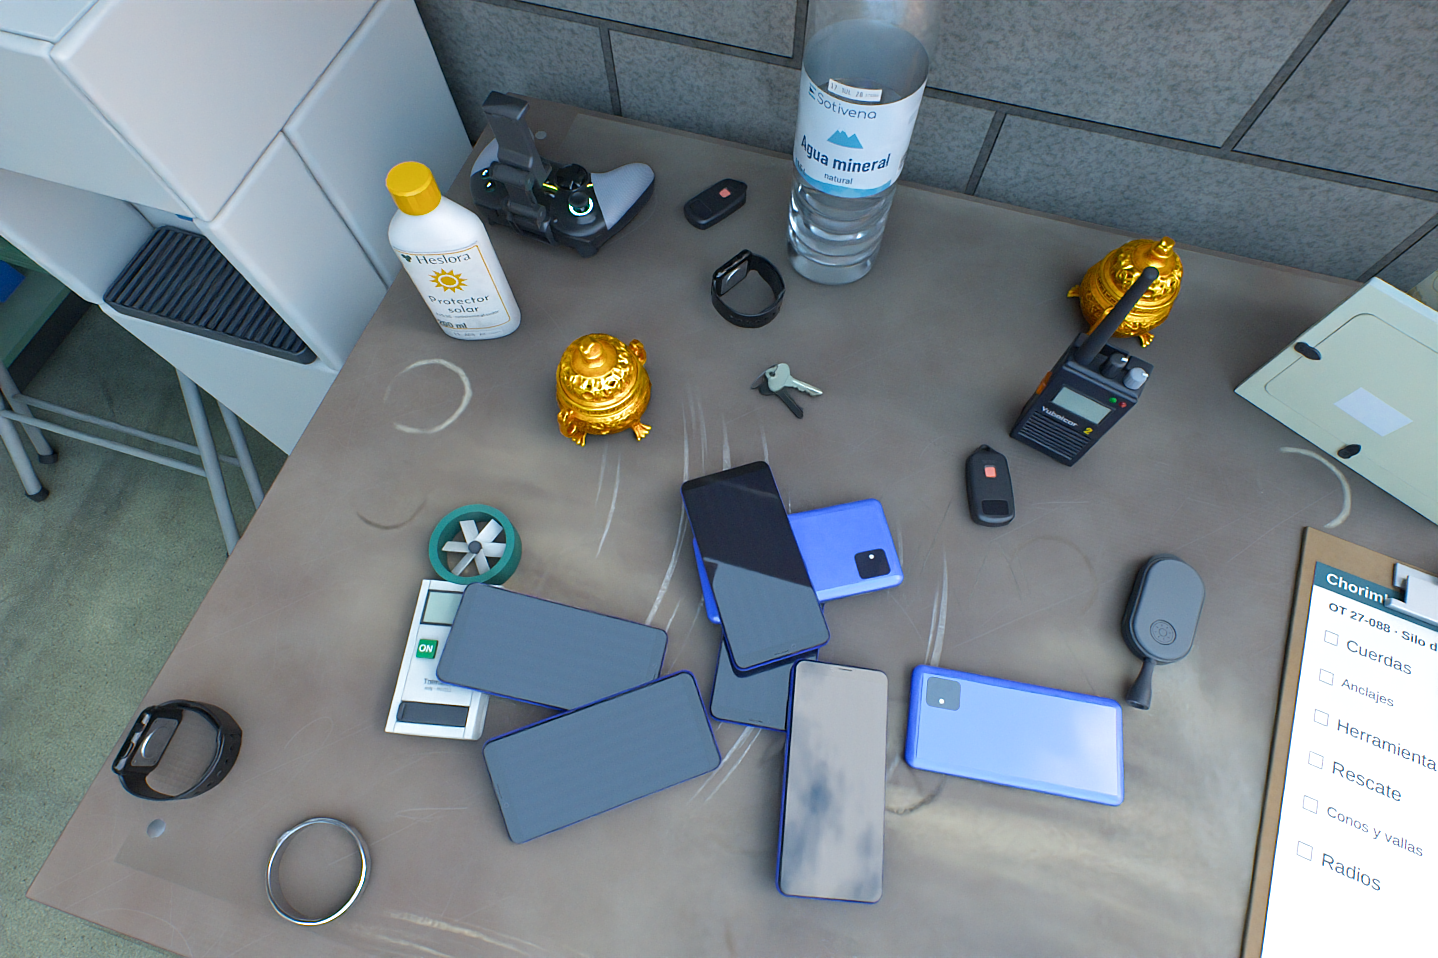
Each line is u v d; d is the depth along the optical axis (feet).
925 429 2.022
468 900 1.557
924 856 1.601
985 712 1.682
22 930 3.595
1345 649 1.776
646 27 2.349
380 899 1.556
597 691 1.675
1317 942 1.532
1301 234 2.341
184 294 2.636
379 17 2.227
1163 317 2.018
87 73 1.497
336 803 1.629
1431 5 1.725
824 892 1.519
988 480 1.915
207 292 2.641
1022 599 1.834
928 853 1.603
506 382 2.066
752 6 2.187
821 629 1.691
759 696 1.697
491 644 1.658
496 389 2.057
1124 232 2.309
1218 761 1.686
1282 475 1.978
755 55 2.327
